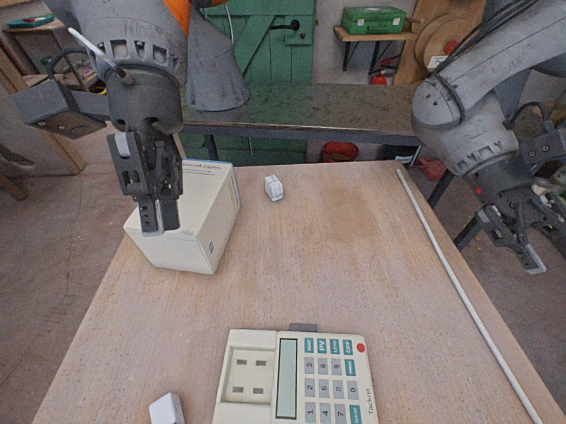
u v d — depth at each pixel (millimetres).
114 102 252
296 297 428
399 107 870
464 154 400
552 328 1178
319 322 399
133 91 248
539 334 1161
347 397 301
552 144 302
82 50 277
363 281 447
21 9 2445
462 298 419
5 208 1778
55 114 249
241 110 869
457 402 327
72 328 1205
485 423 312
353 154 1871
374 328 392
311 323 398
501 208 367
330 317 404
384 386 340
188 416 320
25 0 2445
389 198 594
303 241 510
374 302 420
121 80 240
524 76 709
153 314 411
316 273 459
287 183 636
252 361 352
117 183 1954
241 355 357
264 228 535
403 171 665
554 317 1213
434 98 397
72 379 350
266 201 592
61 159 1922
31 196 1864
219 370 355
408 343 376
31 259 1479
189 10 295
